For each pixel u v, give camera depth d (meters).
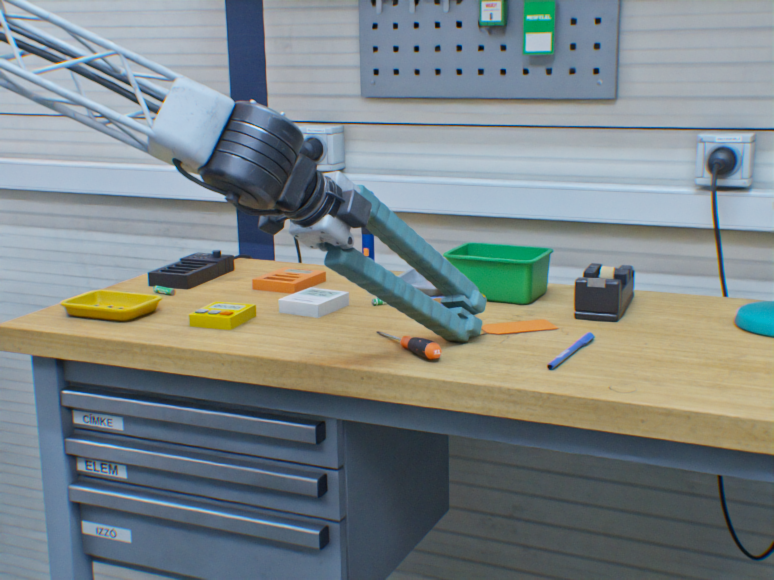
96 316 1.623
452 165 1.906
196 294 1.766
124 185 2.158
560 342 1.464
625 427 1.244
